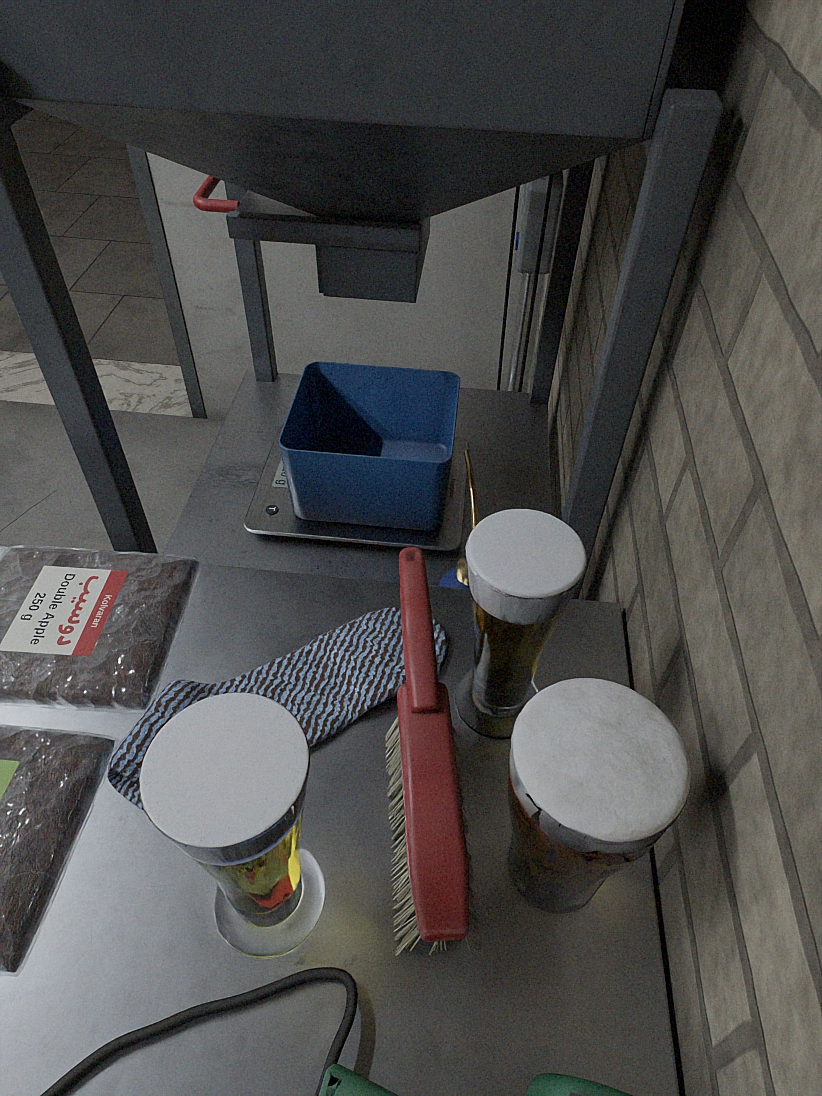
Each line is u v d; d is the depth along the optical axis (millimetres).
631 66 463
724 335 461
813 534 323
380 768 538
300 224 722
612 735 376
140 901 474
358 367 1052
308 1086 411
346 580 660
